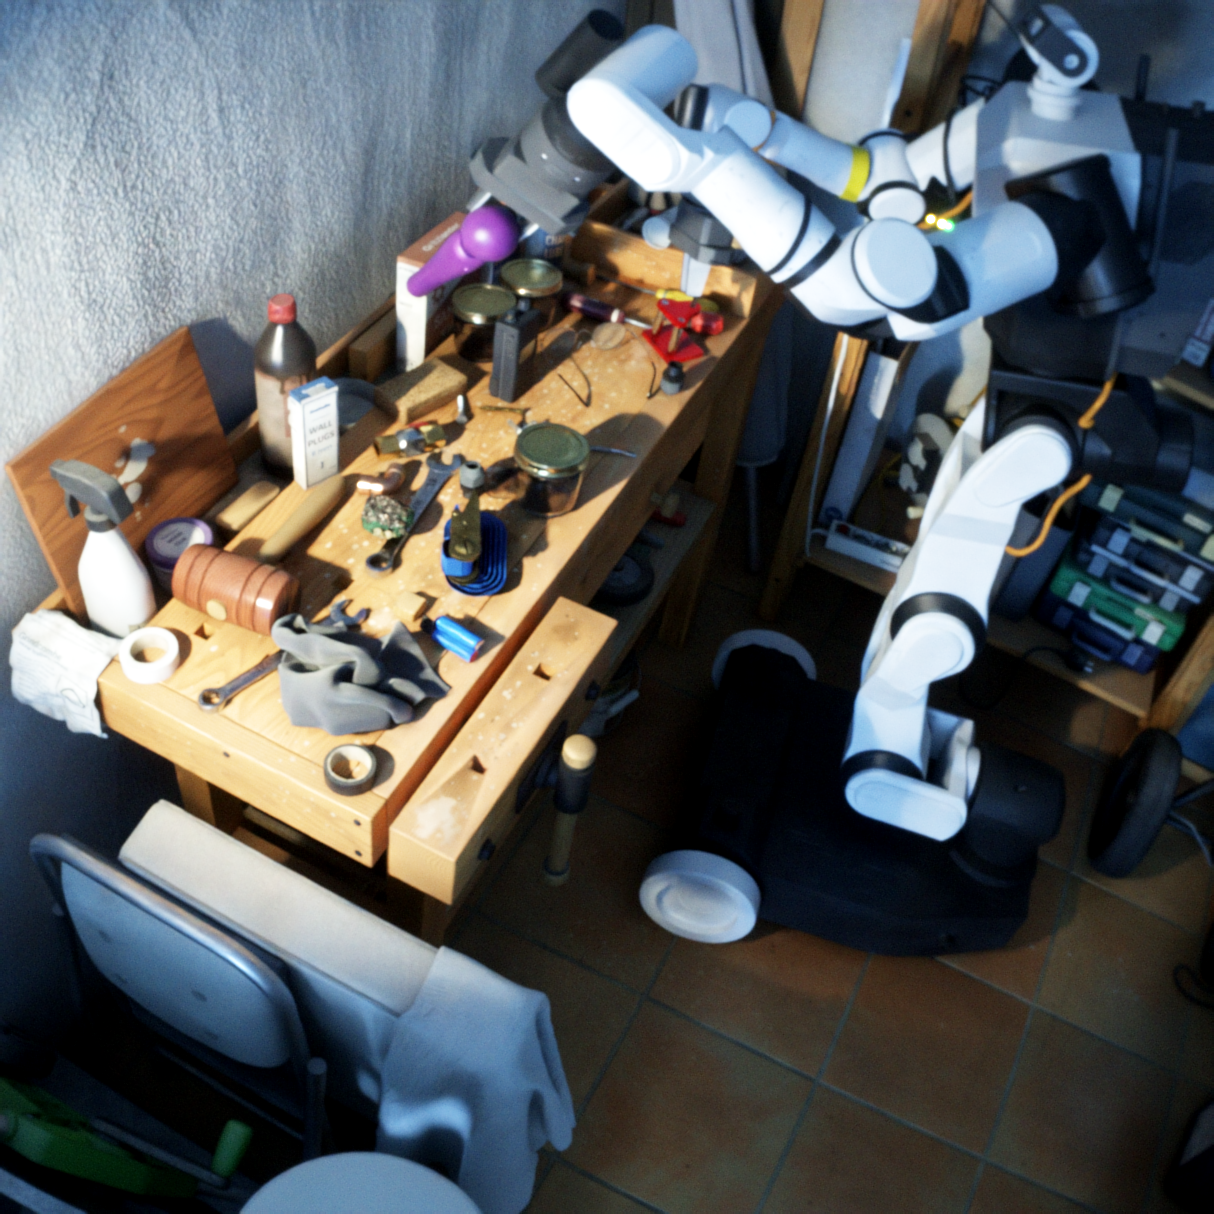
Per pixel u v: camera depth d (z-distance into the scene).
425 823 1.143
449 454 1.486
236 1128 1.183
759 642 2.214
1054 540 2.058
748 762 2.043
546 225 1.086
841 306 0.938
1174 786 1.912
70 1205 1.002
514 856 2.140
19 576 1.301
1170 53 1.687
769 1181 1.769
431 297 1.568
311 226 1.510
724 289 1.708
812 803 2.019
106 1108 1.555
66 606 1.334
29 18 0.923
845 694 2.175
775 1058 1.903
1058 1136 1.799
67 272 1.146
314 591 1.330
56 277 1.135
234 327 1.465
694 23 1.913
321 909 1.219
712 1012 1.955
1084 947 2.030
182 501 1.430
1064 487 2.046
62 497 1.267
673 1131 1.823
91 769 1.613
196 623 1.296
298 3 1.246
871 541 2.321
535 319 1.490
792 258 0.925
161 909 1.184
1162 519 1.891
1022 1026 1.932
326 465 1.427
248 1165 1.772
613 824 2.188
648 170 0.909
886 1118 1.832
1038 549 2.094
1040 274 0.953
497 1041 1.133
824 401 2.078
